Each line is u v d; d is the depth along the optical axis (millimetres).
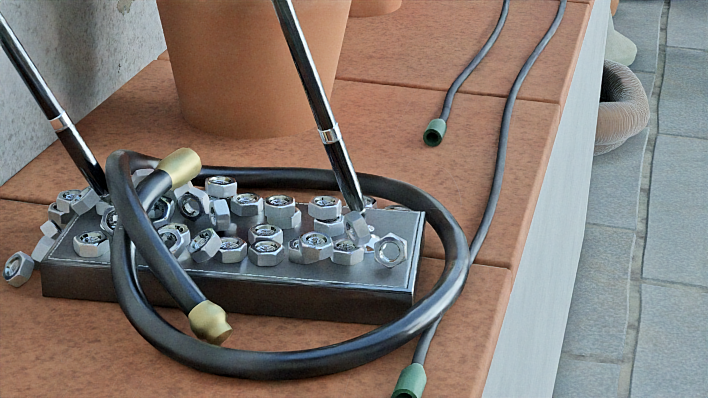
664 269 2474
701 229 2632
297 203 780
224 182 776
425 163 897
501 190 860
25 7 850
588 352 2198
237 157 898
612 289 2400
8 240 777
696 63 3568
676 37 3772
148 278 702
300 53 667
